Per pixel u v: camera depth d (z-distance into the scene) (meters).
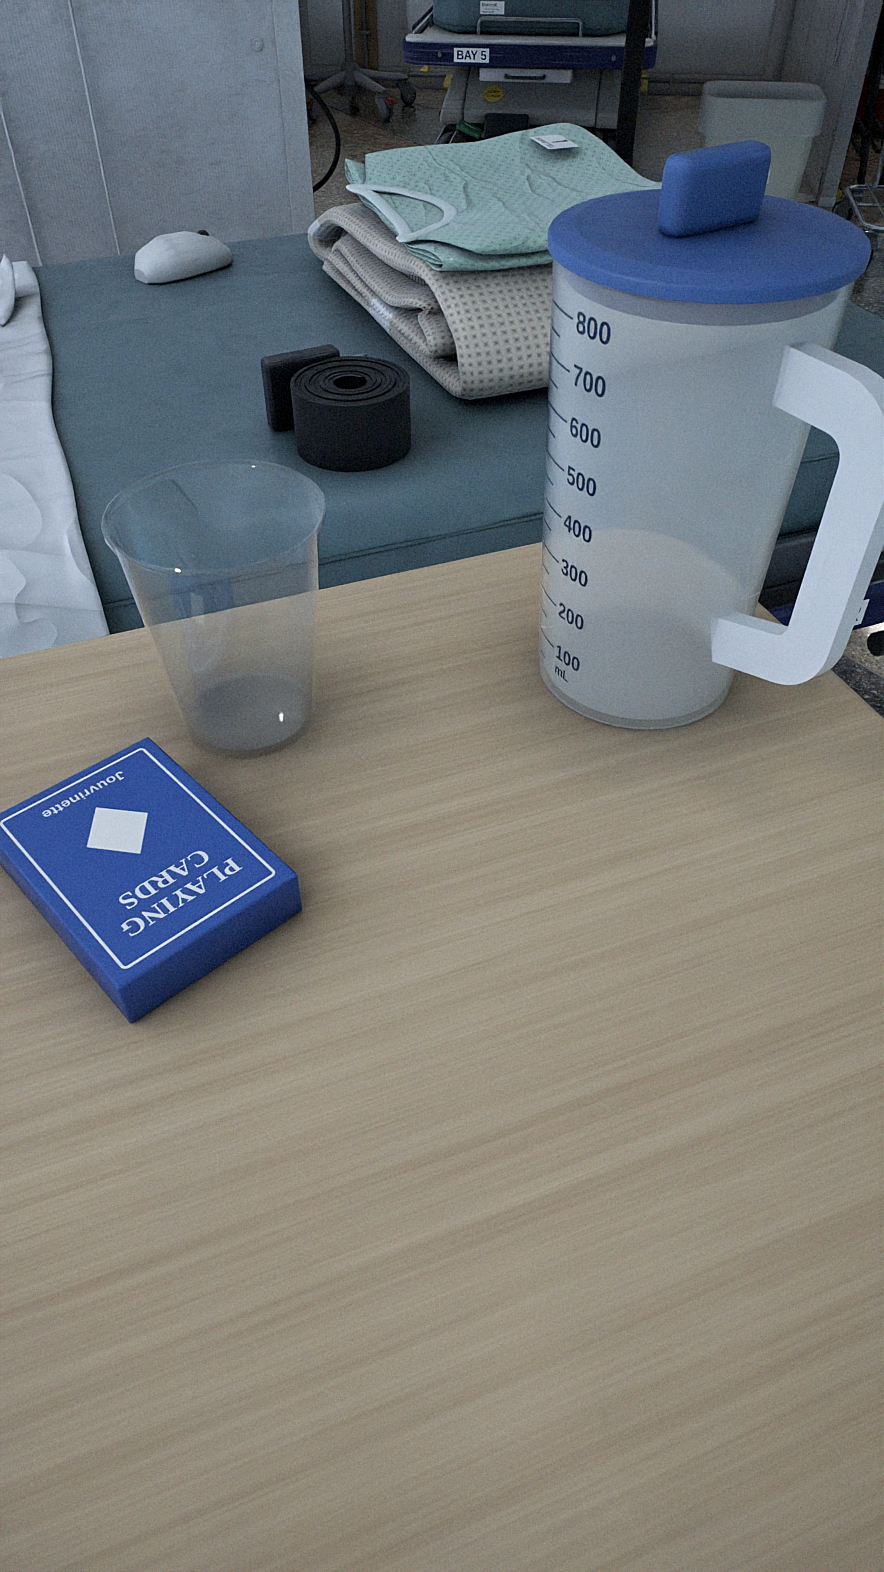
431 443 0.805
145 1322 0.254
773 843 0.366
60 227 1.564
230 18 1.470
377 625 0.462
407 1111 0.293
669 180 0.301
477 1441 0.235
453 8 3.224
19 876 0.339
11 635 0.693
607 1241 0.267
